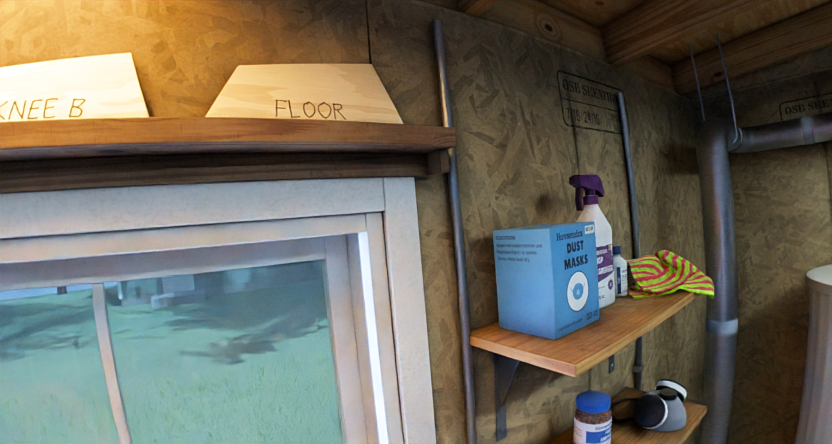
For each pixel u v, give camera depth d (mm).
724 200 939
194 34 476
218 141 417
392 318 608
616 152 1018
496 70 778
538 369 787
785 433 1087
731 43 1163
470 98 732
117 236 415
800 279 1096
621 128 1047
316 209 546
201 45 481
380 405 603
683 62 1346
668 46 1226
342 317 660
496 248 679
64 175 370
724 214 939
